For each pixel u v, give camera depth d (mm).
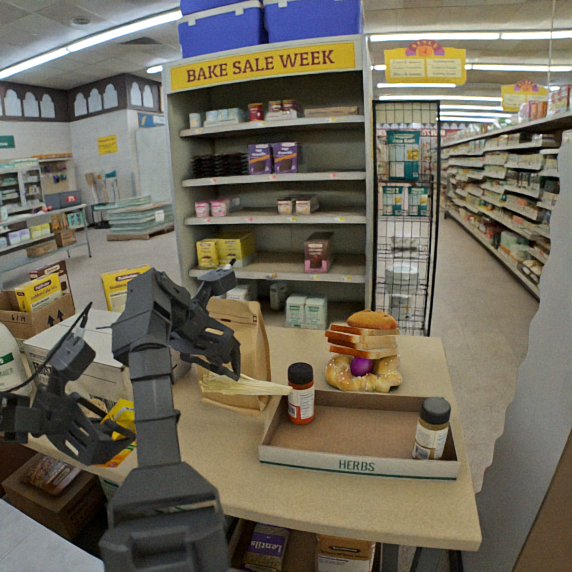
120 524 276
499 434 1530
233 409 695
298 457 533
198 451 588
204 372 702
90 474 1017
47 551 562
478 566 776
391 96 12608
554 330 573
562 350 535
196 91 2457
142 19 4770
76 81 7585
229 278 557
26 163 6931
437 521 423
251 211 2557
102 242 6846
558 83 8743
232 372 563
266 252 2903
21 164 6795
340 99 2406
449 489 472
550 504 517
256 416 674
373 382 703
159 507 304
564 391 512
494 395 1817
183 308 509
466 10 4755
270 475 533
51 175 7817
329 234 2478
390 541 424
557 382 541
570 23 4930
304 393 616
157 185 8593
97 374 654
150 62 7131
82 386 686
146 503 290
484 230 4850
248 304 644
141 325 413
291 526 462
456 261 4339
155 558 233
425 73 4860
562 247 552
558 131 3350
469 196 6277
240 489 507
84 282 4286
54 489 931
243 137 2679
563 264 548
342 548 706
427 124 20314
